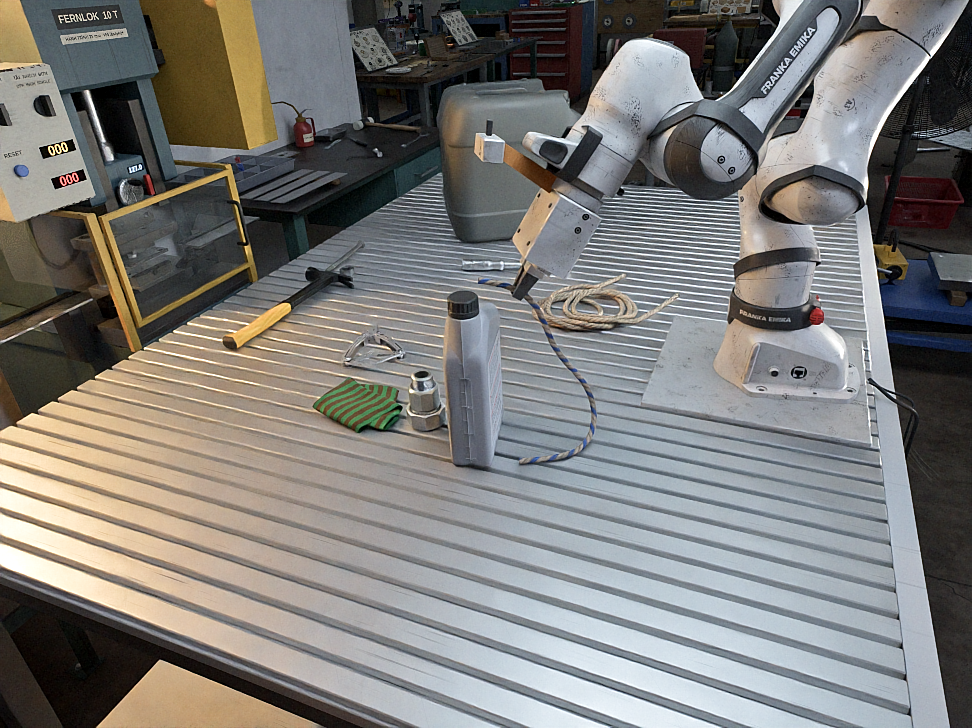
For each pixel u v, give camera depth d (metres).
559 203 0.808
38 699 1.213
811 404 1.073
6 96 1.280
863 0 0.749
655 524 0.876
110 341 1.585
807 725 0.646
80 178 1.432
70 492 0.988
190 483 0.992
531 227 0.860
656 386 1.138
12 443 1.110
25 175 1.321
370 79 4.824
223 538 0.892
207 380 1.242
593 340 1.306
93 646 1.782
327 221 2.917
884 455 0.979
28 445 1.095
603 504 0.912
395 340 1.349
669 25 7.240
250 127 1.660
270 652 0.740
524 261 0.892
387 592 0.802
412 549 0.858
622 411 1.096
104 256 1.441
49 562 0.872
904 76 0.898
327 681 0.707
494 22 7.640
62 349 1.675
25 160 1.327
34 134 1.335
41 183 1.361
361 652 0.734
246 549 0.873
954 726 1.504
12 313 1.761
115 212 1.435
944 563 1.886
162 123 1.631
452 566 0.831
